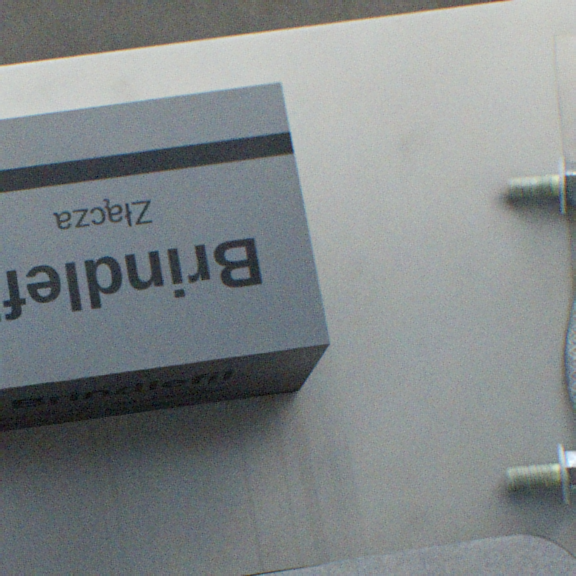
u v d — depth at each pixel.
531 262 0.402
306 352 0.356
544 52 0.415
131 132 0.363
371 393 0.394
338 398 0.394
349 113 0.412
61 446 0.392
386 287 0.401
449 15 0.417
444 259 0.402
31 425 0.391
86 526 0.388
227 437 0.392
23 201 0.359
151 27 1.429
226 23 1.429
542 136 0.409
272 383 0.382
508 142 0.409
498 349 0.397
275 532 0.387
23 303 0.354
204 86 0.414
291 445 0.392
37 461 0.391
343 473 0.390
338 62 0.415
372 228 0.404
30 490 0.390
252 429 0.393
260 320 0.352
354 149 0.409
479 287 0.400
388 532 0.386
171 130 0.363
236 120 0.363
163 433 0.393
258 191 0.359
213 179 0.360
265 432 0.392
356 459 0.391
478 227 0.404
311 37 0.417
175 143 0.362
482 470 0.390
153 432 0.393
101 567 0.385
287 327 0.352
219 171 0.360
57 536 0.387
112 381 0.357
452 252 0.403
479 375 0.395
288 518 0.387
